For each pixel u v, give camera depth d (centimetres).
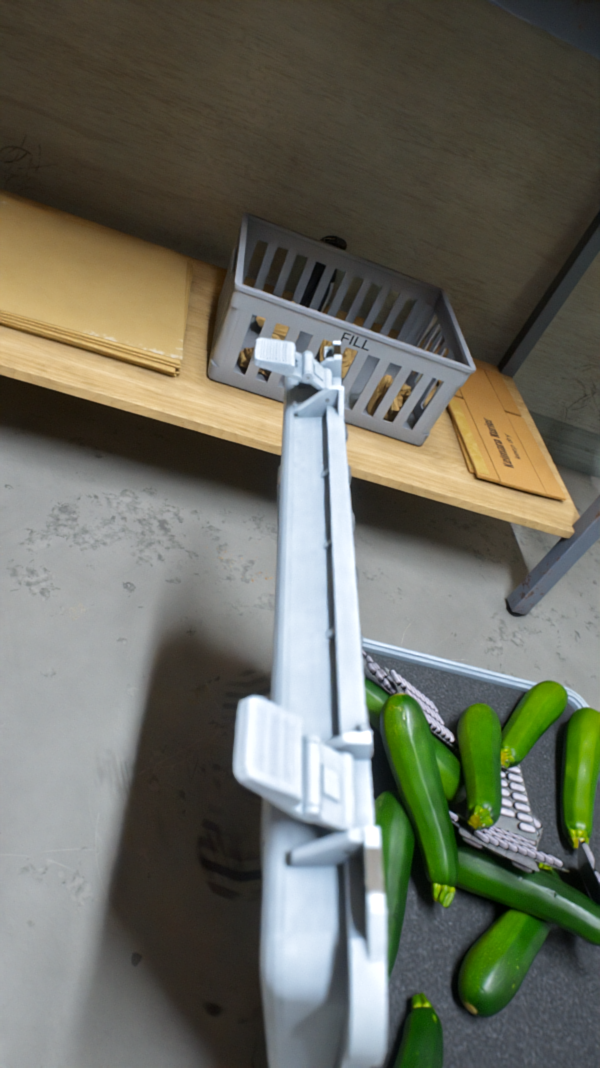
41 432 120.7
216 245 143.8
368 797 31.4
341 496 47.0
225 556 116.0
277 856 30.7
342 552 43.0
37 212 124.6
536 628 133.3
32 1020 64.5
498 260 147.7
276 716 29.1
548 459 136.6
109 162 132.5
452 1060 61.0
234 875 80.3
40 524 106.2
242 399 111.0
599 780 90.6
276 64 122.4
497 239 144.7
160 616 102.3
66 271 113.9
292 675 37.7
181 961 72.2
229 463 134.0
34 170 133.0
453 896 67.1
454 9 117.7
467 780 74.5
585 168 135.7
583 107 128.4
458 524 148.5
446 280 150.4
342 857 29.5
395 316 135.2
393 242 144.5
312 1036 31.8
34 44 119.4
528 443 135.1
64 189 135.5
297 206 139.0
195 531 117.5
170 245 143.6
